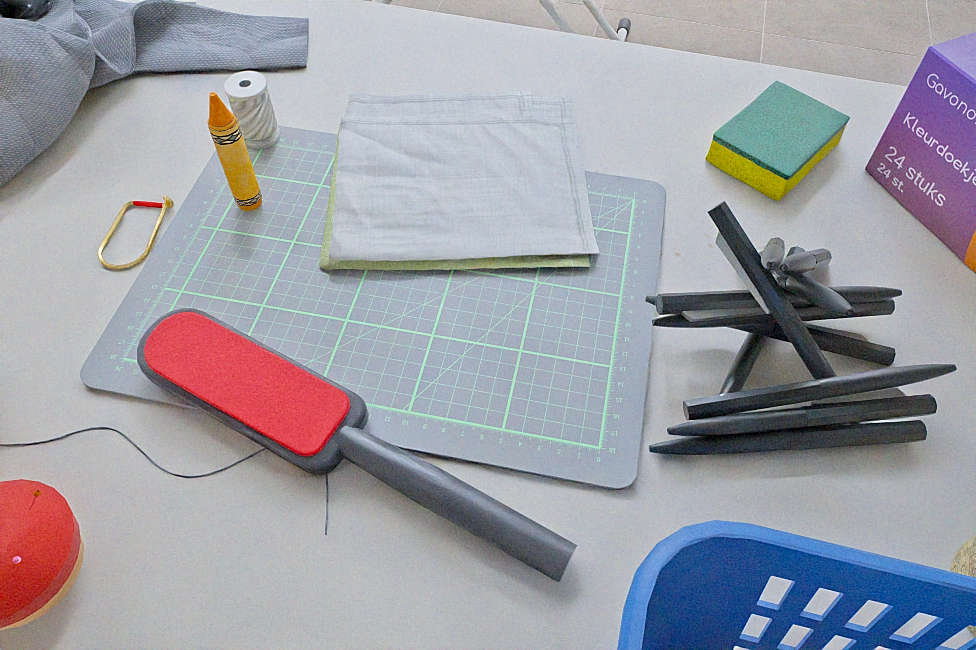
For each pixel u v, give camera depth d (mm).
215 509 377
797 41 2147
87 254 471
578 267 464
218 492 382
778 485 387
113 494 381
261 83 496
